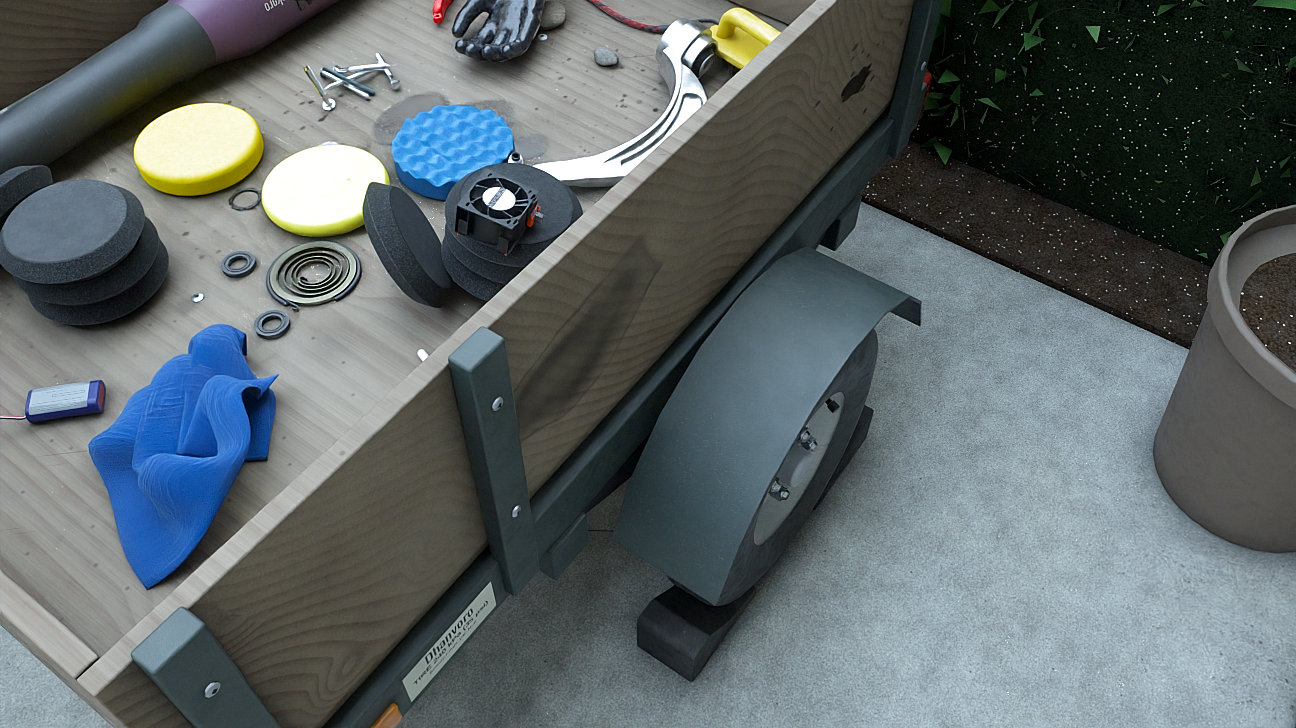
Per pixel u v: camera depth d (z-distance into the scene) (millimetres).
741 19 1395
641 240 966
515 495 937
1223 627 1436
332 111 1400
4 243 1101
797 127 1163
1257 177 1675
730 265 1190
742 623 1435
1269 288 1381
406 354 1144
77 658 644
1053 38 1736
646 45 1496
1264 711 1364
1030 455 1608
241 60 1467
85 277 1095
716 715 1356
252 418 1078
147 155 1293
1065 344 1745
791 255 1259
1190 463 1482
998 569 1488
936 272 1844
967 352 1733
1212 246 1809
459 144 1317
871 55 1256
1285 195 1677
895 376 1701
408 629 960
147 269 1150
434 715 1354
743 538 1214
